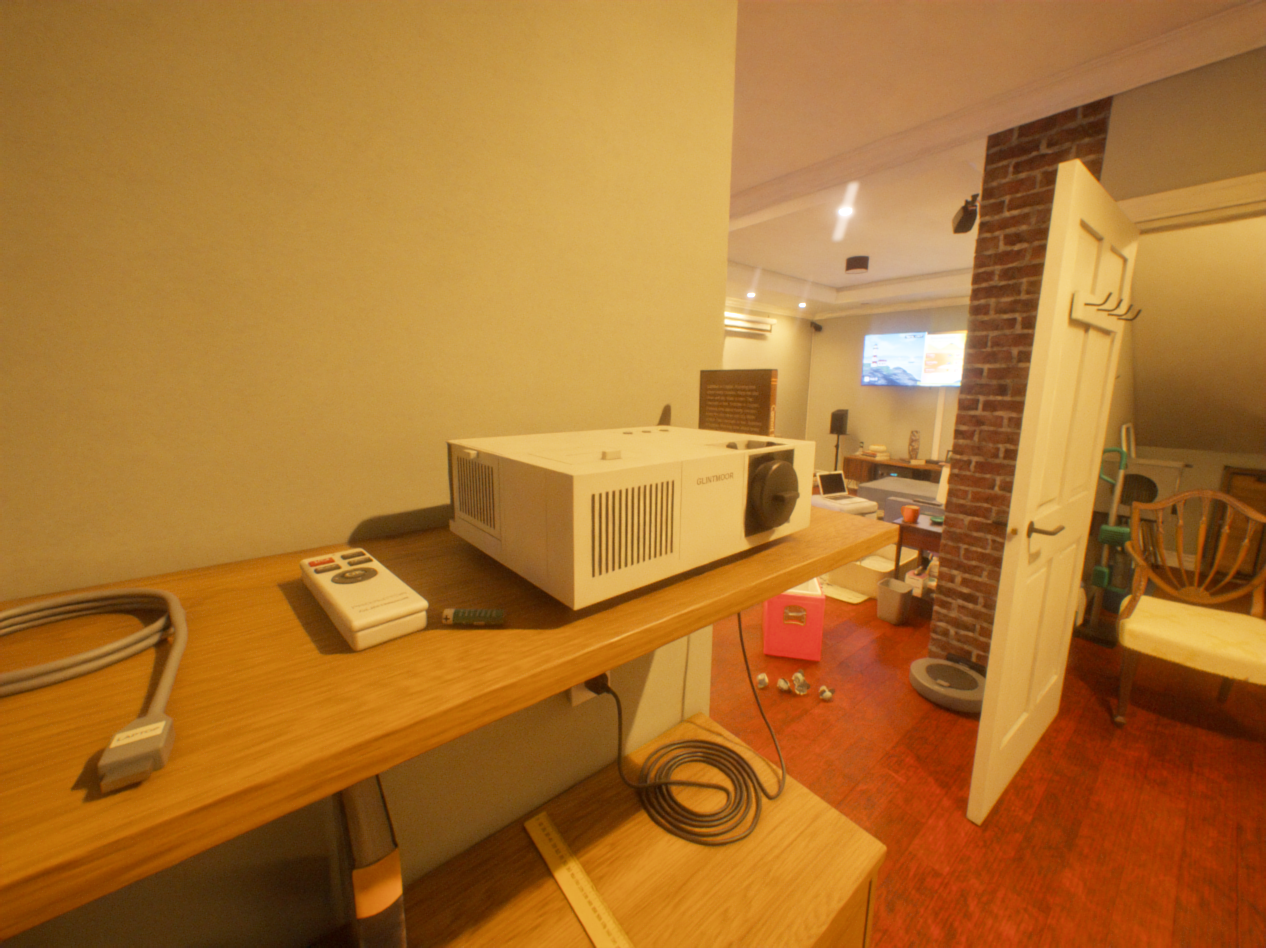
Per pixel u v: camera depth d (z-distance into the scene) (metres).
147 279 0.390
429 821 0.606
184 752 0.219
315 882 0.531
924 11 1.556
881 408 6.375
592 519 0.330
